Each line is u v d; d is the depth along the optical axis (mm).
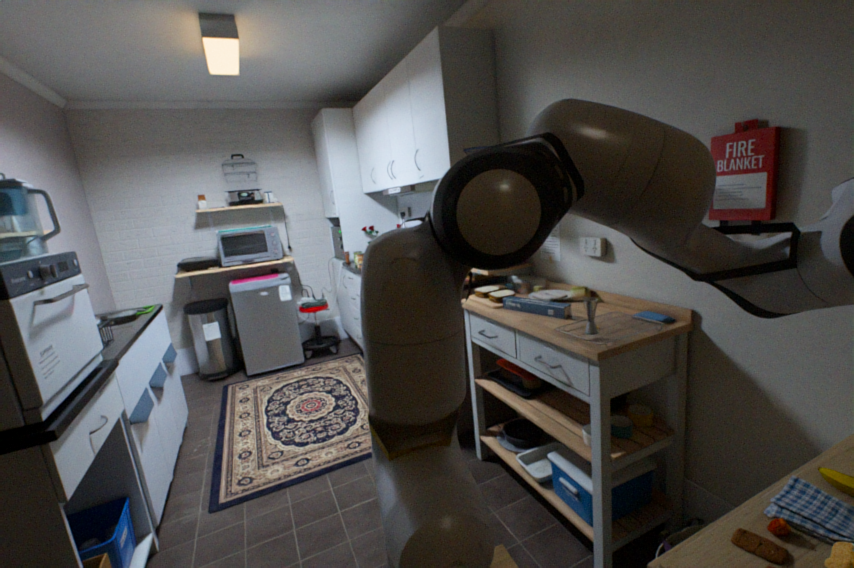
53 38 2182
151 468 1885
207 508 2050
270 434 2664
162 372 2318
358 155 3656
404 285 392
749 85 1168
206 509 2045
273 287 3591
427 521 377
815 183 1074
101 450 1662
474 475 2096
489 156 329
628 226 410
